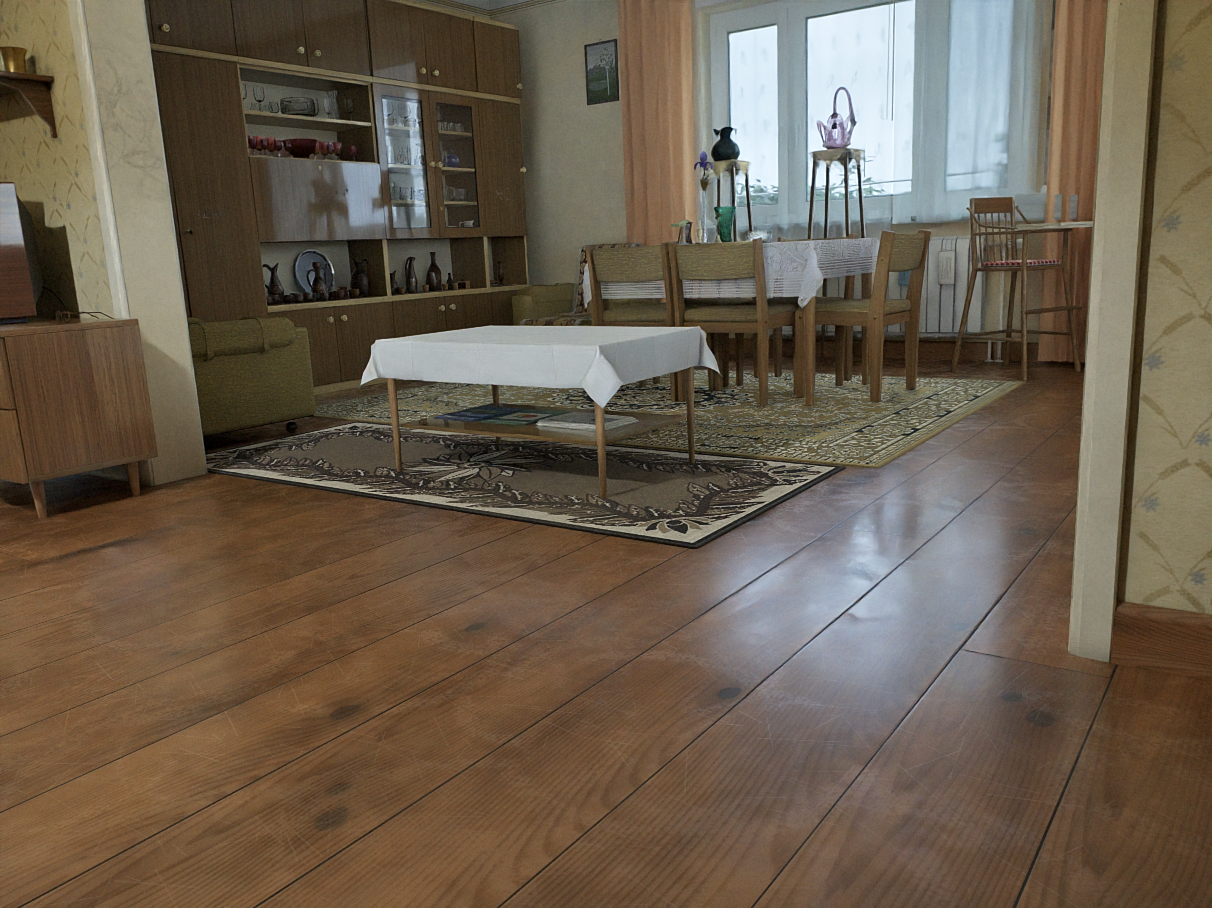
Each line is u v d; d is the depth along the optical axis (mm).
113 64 3227
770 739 1493
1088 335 1626
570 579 2266
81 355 3071
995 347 5777
